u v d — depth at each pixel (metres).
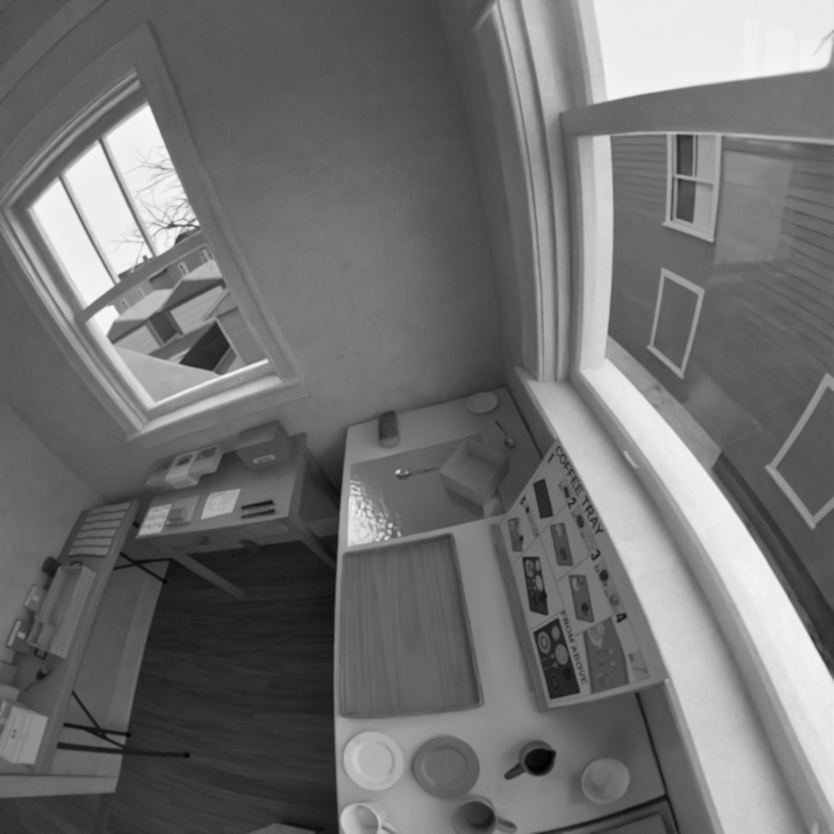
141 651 1.279
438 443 1.031
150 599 1.519
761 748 0.156
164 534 0.981
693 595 0.330
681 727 0.221
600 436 0.578
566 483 0.524
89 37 0.272
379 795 0.376
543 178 0.442
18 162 0.382
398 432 1.097
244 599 1.482
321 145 0.627
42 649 0.576
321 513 1.617
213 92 0.476
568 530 0.500
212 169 0.609
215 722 0.998
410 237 0.818
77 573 0.890
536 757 0.382
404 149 0.660
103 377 0.954
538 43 0.281
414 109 0.592
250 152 0.604
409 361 1.085
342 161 0.663
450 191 0.743
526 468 0.880
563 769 0.355
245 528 0.974
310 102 0.549
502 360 1.119
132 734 0.901
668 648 0.295
